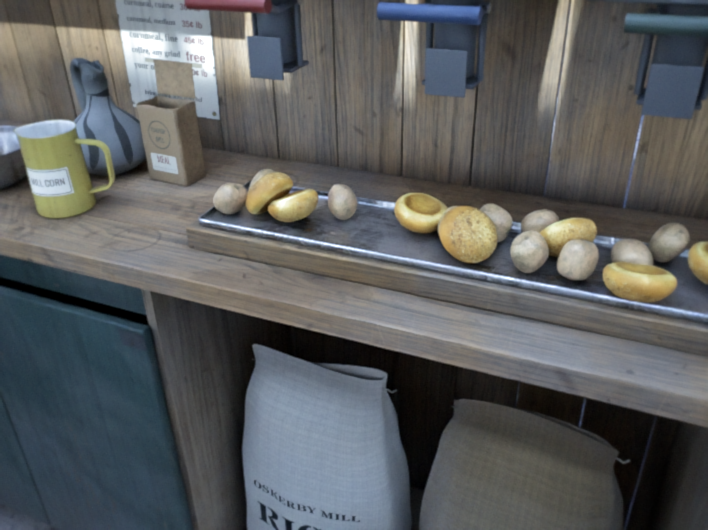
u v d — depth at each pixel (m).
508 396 1.327
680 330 0.724
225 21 1.185
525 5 0.972
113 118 1.176
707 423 0.681
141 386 1.109
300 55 0.849
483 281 0.808
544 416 1.040
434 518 1.156
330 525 1.228
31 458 1.396
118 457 1.249
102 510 1.377
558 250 0.812
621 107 0.986
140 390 1.116
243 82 1.230
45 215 1.067
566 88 1.005
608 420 1.258
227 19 1.182
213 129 1.310
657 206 1.032
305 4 1.110
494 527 1.071
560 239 0.799
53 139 1.010
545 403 1.299
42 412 1.285
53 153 1.018
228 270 0.914
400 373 1.415
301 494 1.212
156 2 1.222
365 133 1.178
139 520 1.333
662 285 0.714
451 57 0.740
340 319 0.818
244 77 1.224
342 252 0.875
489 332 0.776
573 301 0.765
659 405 0.694
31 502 1.499
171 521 1.283
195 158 1.172
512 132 1.070
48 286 1.143
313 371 1.192
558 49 0.983
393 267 0.843
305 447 1.182
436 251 0.869
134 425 1.174
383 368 1.428
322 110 1.192
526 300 0.784
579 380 0.719
